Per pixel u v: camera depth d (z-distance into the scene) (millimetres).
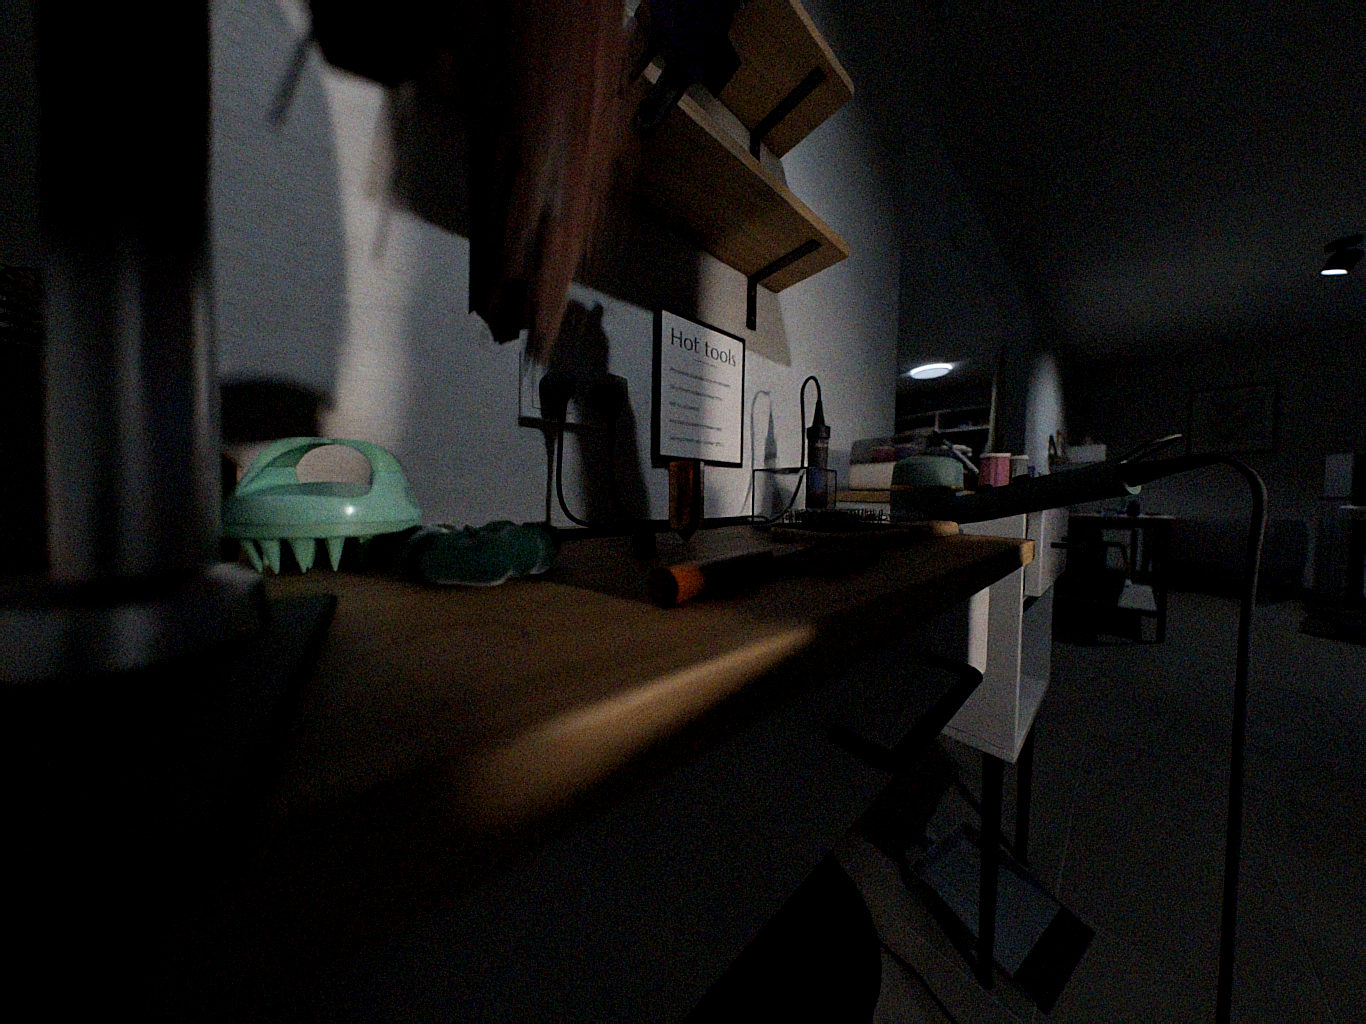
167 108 78
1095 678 1711
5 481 177
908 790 1034
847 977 484
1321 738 1295
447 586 164
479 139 77
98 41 71
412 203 379
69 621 68
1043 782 1071
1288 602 3116
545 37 77
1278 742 1269
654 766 82
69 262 71
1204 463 316
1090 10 1197
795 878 188
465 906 92
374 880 51
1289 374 3450
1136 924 714
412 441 385
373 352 363
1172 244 2269
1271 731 1330
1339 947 682
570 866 109
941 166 1445
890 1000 599
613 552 269
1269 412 3525
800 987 551
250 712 58
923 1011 587
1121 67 1352
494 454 435
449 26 64
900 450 759
